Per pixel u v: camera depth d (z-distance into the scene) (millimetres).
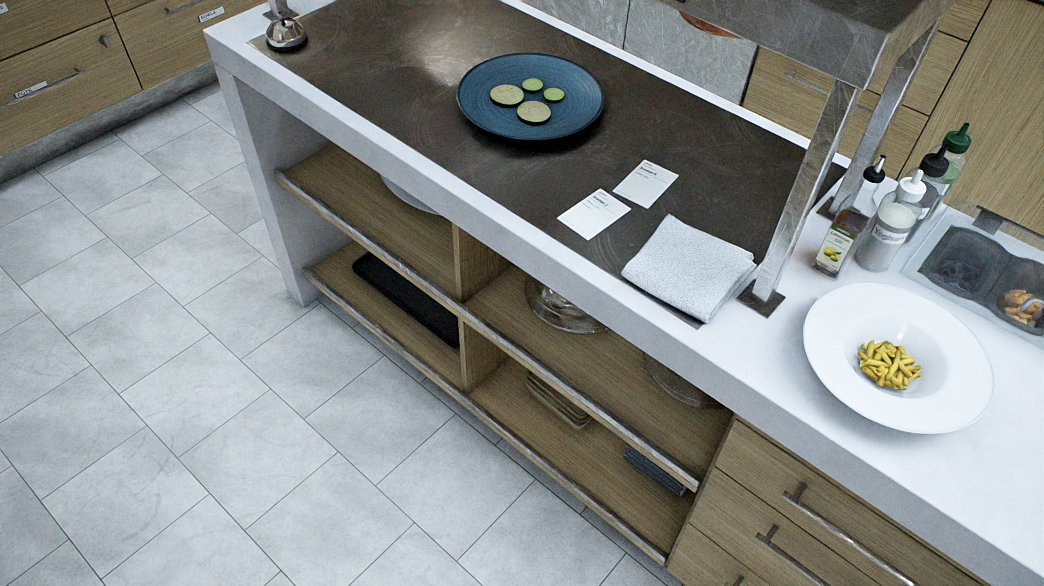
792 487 1216
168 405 2115
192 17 2830
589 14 3069
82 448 2021
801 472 1178
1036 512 995
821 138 964
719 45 2743
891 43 861
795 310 1209
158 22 2741
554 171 1408
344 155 2040
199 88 3083
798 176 1020
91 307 2333
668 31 2858
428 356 2080
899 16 855
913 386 1107
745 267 1232
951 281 1312
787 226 1081
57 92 2599
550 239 1295
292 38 1622
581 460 1888
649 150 1457
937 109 2349
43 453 2007
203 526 1892
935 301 1231
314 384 2176
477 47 1674
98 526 1883
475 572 1839
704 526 1482
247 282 2419
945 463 1038
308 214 2150
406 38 1688
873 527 1137
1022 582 968
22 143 2599
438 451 2049
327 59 1624
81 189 2676
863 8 864
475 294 1734
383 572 1832
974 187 2410
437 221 1886
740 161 1445
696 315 1175
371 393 2163
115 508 1915
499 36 1706
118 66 2714
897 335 1151
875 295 1171
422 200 1456
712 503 1412
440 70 1611
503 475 2009
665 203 1360
